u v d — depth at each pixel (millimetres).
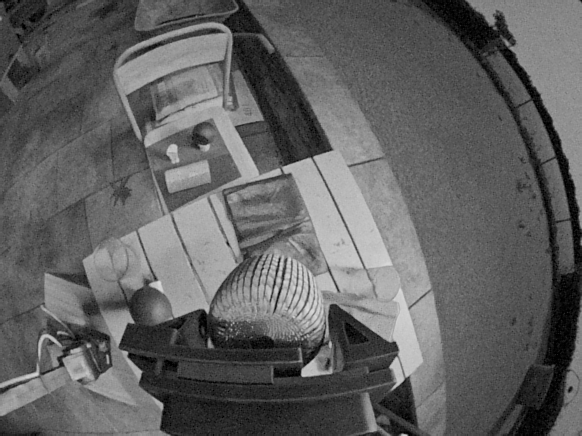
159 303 309
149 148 690
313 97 874
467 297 1684
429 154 1777
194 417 59
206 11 993
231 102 1095
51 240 821
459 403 1534
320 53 953
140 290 309
